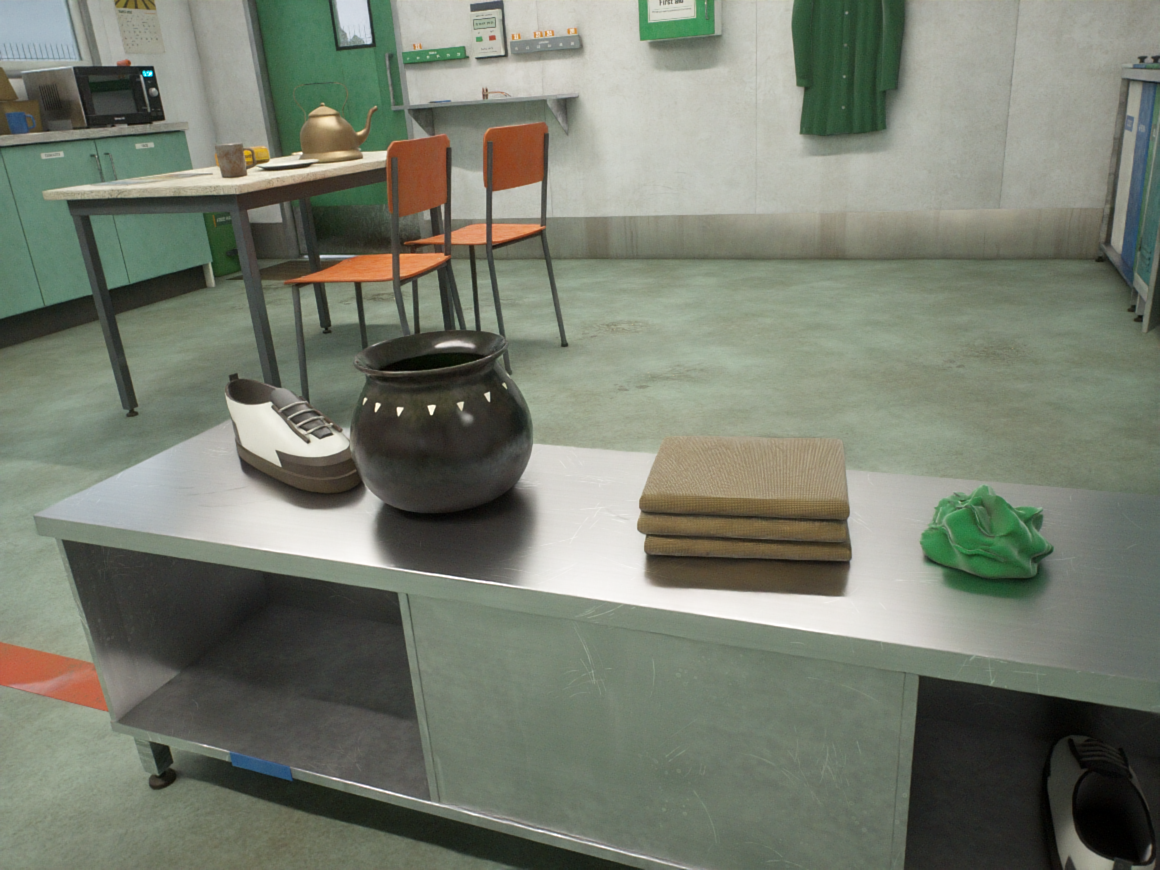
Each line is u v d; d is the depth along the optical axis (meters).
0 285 4.011
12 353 4.005
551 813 1.038
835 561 0.921
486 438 1.034
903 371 2.907
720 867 0.972
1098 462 2.162
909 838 1.002
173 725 1.278
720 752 0.916
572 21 4.773
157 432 2.853
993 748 1.123
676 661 0.896
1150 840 0.865
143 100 4.752
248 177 2.679
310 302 4.606
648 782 0.967
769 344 3.306
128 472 1.293
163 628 1.362
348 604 1.507
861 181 4.532
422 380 1.014
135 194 2.614
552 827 1.046
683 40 4.604
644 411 2.722
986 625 0.798
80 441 2.823
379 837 1.213
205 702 1.323
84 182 4.360
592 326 3.738
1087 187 4.184
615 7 4.668
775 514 0.910
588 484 1.142
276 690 1.339
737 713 0.891
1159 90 3.307
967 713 1.161
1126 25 3.915
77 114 4.483
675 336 3.501
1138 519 0.959
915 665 0.785
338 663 1.393
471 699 1.020
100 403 3.193
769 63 4.494
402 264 2.794
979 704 1.150
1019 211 4.319
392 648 1.421
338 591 1.505
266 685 1.352
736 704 0.888
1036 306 3.547
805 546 0.915
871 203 4.552
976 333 3.254
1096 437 2.303
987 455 2.245
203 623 1.438
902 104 4.342
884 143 4.432
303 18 5.408
